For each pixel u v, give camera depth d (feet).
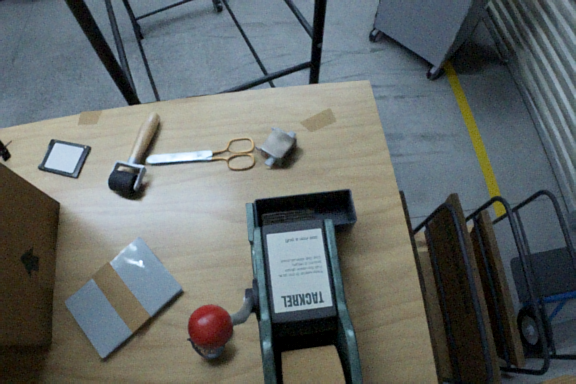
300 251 1.536
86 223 2.040
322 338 1.668
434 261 3.979
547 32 5.101
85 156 2.189
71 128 2.291
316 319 1.437
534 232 5.054
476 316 3.067
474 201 5.246
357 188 2.124
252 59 6.235
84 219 2.050
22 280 1.621
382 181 2.141
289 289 1.477
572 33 4.591
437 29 5.255
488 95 5.995
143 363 1.756
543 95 5.489
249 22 6.592
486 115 5.832
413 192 5.300
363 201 2.094
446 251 3.961
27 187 1.759
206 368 1.754
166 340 1.804
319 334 1.661
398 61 6.240
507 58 6.156
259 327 1.771
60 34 6.621
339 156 2.202
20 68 6.307
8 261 1.536
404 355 1.776
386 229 2.032
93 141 2.250
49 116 5.844
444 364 4.274
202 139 2.247
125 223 2.042
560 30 4.805
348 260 1.967
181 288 1.884
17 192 1.667
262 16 6.653
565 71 4.885
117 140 2.250
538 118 5.603
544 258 4.881
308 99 2.358
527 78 5.769
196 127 2.280
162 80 6.081
